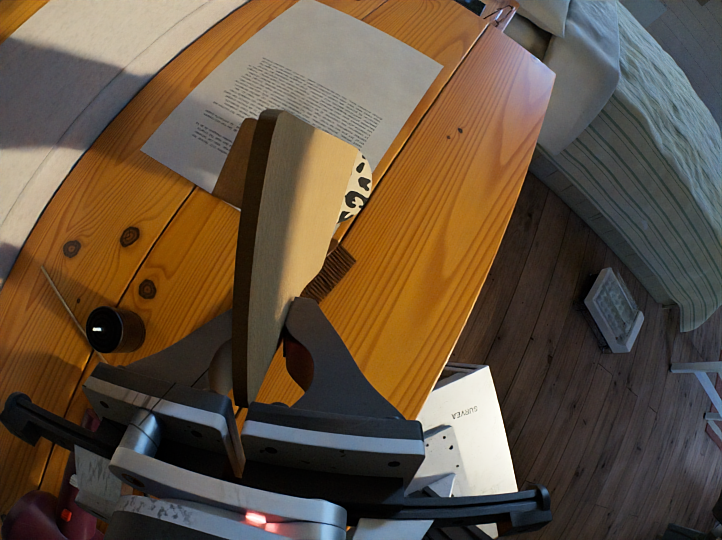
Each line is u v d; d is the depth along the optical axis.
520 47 0.436
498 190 0.360
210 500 0.055
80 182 0.252
